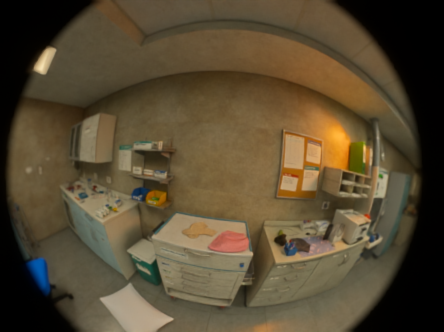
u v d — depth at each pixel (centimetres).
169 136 122.9
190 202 127.7
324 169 103.1
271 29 41.3
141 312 51.4
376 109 42.2
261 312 72.3
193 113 116.8
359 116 80.0
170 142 122.0
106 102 132.3
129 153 132.0
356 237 53.9
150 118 123.7
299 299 69.9
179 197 128.8
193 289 78.8
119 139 133.3
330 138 97.4
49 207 76.8
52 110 63.4
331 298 50.2
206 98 113.2
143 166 129.7
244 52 71.7
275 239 90.1
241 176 117.6
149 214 137.9
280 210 115.7
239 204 120.9
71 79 48.1
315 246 72.9
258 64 85.1
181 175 125.7
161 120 122.2
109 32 24.9
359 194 72.4
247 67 94.1
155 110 121.9
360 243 50.9
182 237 81.9
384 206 69.7
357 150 75.9
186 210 129.5
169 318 58.1
